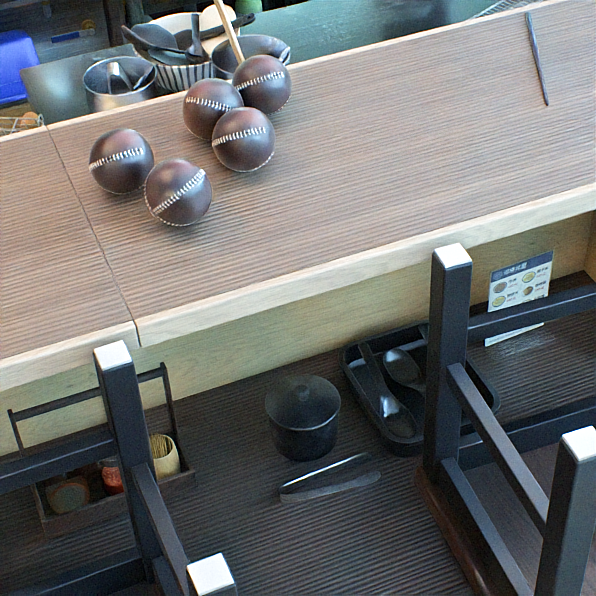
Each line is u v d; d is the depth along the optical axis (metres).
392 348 1.661
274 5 3.467
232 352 1.621
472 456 1.461
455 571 1.408
